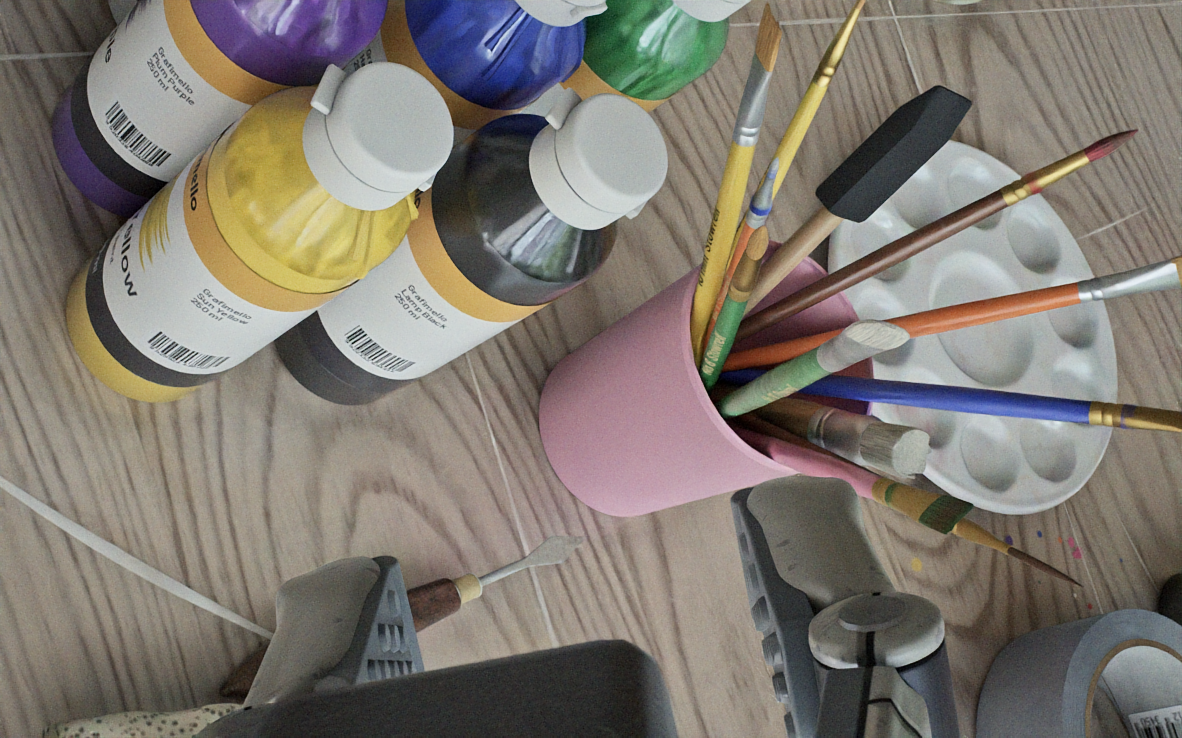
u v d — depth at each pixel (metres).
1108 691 0.784
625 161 0.497
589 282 0.693
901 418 0.763
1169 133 0.936
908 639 0.160
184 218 0.498
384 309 0.556
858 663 0.160
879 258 0.610
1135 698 0.778
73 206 0.583
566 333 0.680
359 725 0.097
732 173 0.537
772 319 0.625
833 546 0.183
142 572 0.558
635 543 0.669
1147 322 0.880
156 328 0.530
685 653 0.668
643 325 0.610
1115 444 0.840
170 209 0.506
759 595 0.192
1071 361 0.831
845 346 0.419
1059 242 0.846
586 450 0.637
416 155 0.458
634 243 0.711
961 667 0.744
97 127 0.557
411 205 0.492
